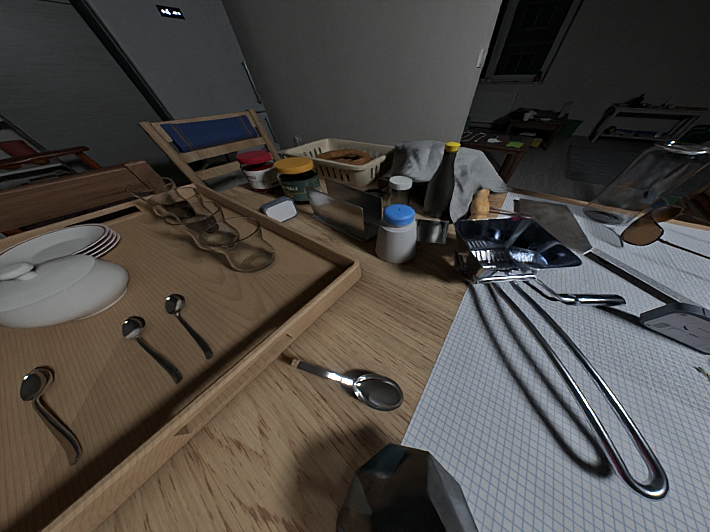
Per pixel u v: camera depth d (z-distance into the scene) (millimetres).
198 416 163
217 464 150
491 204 443
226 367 196
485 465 148
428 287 272
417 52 1098
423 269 298
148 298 259
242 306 248
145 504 137
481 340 217
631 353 205
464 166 419
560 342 214
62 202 386
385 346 214
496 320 235
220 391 160
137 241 351
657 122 2859
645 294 259
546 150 2748
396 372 195
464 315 240
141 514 133
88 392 182
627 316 236
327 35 1289
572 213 410
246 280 280
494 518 130
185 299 257
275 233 362
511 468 147
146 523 131
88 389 184
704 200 860
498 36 3205
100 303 230
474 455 152
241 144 985
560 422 166
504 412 171
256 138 1029
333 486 141
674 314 200
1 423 166
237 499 138
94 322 234
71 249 302
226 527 129
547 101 3307
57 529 109
